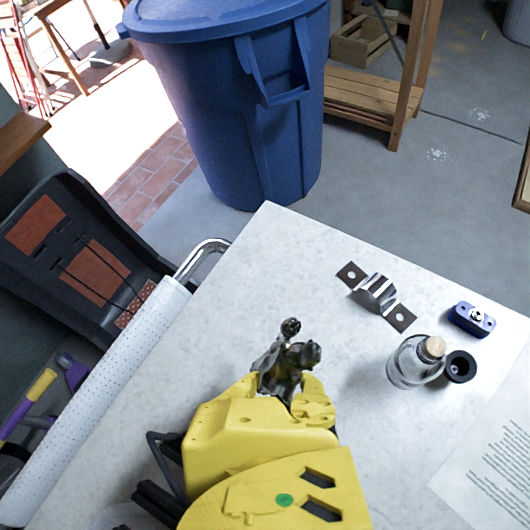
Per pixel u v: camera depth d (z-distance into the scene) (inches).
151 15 33.19
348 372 12.63
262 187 51.93
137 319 16.50
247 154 46.14
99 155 75.35
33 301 35.48
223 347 13.87
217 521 3.63
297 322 7.47
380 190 57.83
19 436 45.42
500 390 11.31
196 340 14.19
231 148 45.34
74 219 40.20
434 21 47.62
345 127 67.04
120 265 47.57
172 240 59.21
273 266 15.39
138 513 11.00
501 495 9.58
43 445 13.91
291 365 7.00
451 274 48.33
